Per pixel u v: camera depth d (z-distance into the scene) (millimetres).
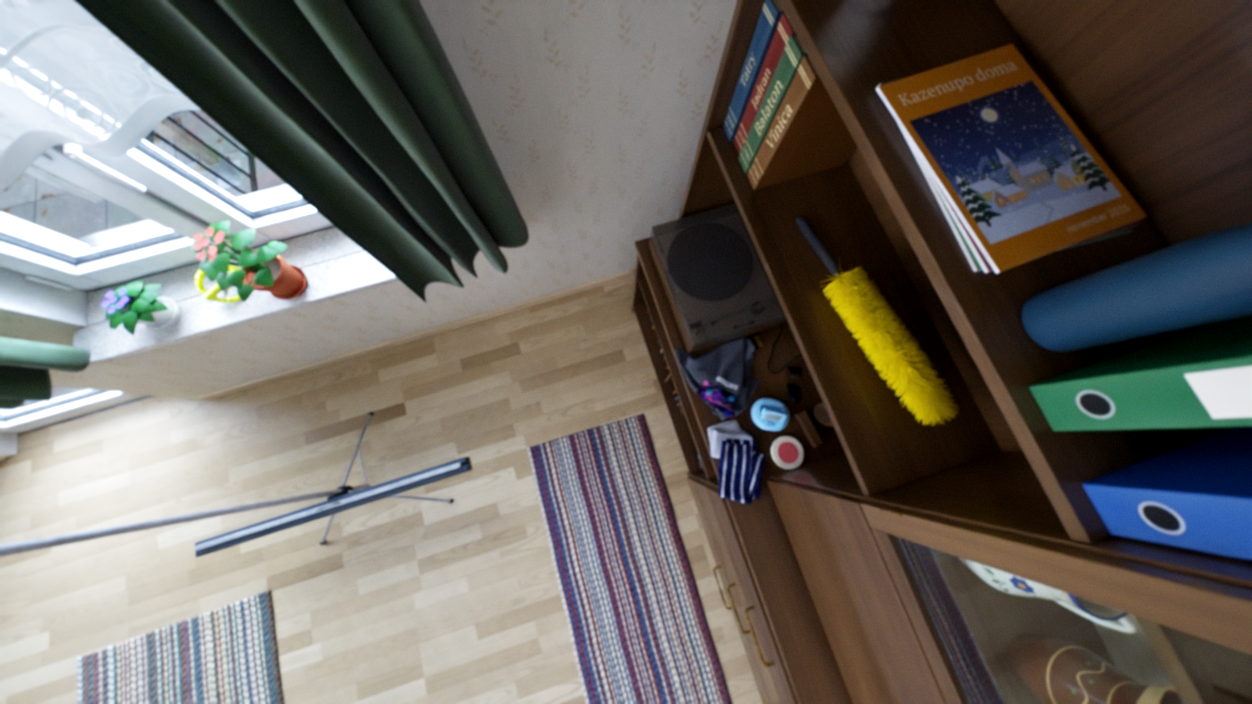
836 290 810
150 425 2015
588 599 1820
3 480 1950
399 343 2102
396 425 2015
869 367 808
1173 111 447
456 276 1234
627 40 908
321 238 1332
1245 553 313
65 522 1903
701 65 1035
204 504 1923
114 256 1192
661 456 1978
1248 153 408
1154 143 467
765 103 767
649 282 1390
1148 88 460
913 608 678
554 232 1572
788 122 722
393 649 1775
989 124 507
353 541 1883
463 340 2124
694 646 1775
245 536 1558
